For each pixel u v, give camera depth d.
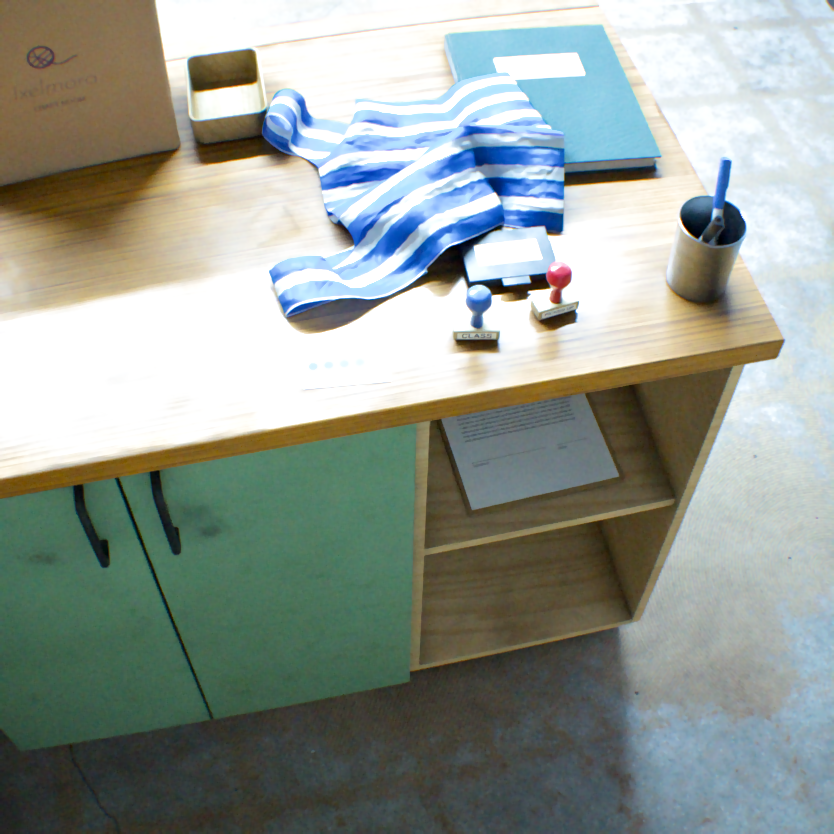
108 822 1.810
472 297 1.148
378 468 1.297
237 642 1.590
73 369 1.178
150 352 1.191
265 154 1.360
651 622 2.024
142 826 1.808
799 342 2.384
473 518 1.575
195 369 1.179
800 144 2.744
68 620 1.435
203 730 1.906
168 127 1.334
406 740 1.901
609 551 1.967
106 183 1.334
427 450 1.324
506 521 1.573
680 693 1.947
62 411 1.148
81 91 1.255
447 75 1.447
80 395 1.160
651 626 2.019
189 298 1.232
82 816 1.814
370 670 1.776
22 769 1.856
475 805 1.838
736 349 1.202
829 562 2.089
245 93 1.419
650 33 2.984
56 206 1.313
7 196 1.325
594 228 1.294
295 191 1.324
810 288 2.471
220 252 1.270
